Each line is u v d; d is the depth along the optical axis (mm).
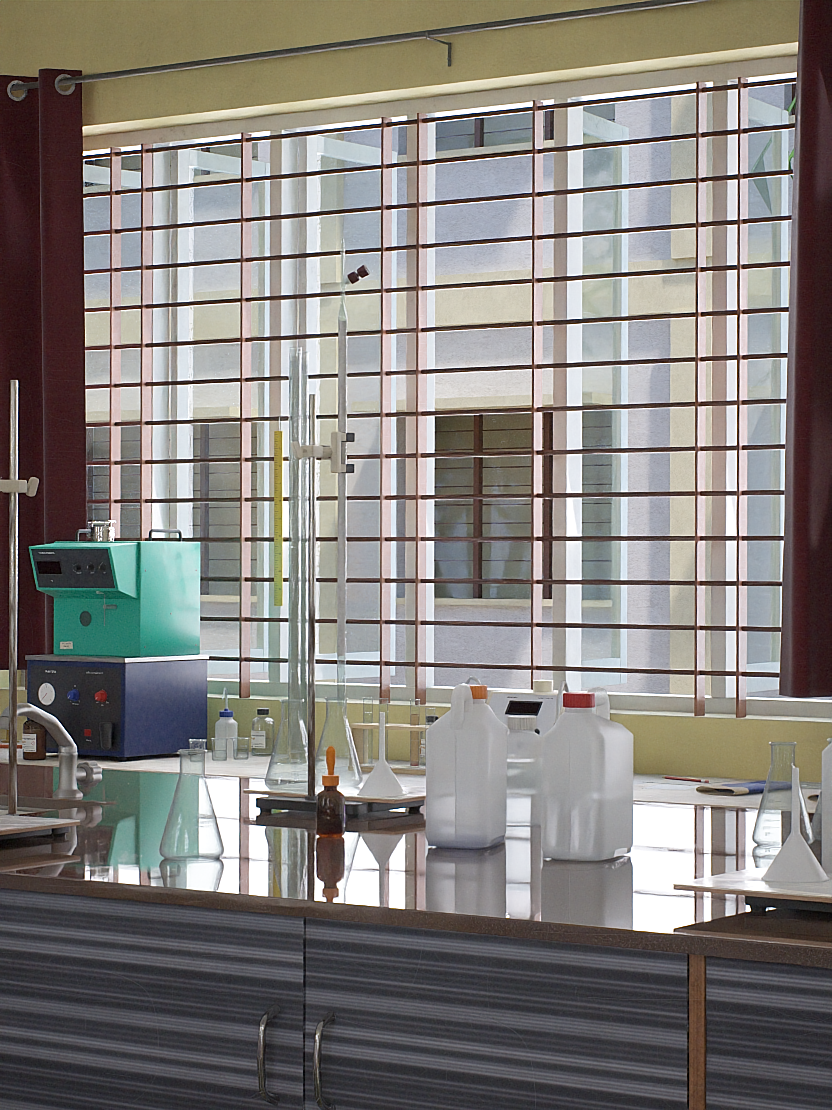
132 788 4750
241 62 7803
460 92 7532
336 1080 3207
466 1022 3102
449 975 3116
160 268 7995
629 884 3359
